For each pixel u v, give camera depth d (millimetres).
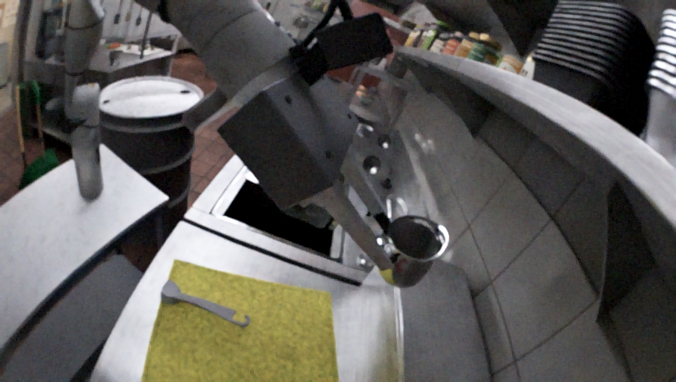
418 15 2354
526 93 206
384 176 1225
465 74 353
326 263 696
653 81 61
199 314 455
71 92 337
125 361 319
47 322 563
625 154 91
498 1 499
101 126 899
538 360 329
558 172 423
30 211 405
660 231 76
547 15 391
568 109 148
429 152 1118
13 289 262
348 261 733
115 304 821
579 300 298
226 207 697
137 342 356
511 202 555
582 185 353
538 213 459
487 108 727
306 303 578
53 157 1181
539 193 469
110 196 607
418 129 1342
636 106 125
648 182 72
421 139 1255
